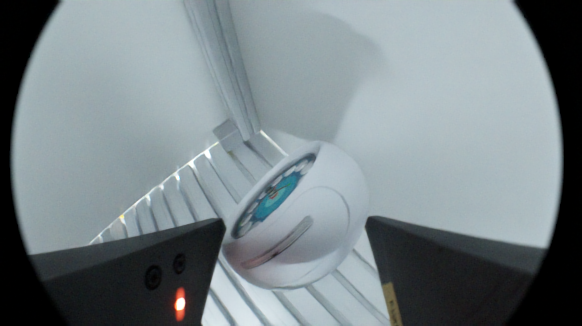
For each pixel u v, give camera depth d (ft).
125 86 0.555
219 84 0.828
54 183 0.467
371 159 0.487
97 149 0.592
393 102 0.326
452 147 0.263
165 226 0.838
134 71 0.548
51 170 0.437
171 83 0.699
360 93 0.383
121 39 0.437
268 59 0.588
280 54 0.520
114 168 0.707
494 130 0.179
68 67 0.339
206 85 0.831
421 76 0.245
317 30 0.356
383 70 0.300
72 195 0.568
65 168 0.494
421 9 0.174
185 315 0.164
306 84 0.520
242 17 0.531
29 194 0.365
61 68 0.320
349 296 0.615
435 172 0.324
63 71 0.331
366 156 0.498
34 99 0.280
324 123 0.572
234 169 1.007
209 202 0.909
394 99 0.319
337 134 0.552
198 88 0.812
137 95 0.616
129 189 0.838
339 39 0.330
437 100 0.244
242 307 0.619
